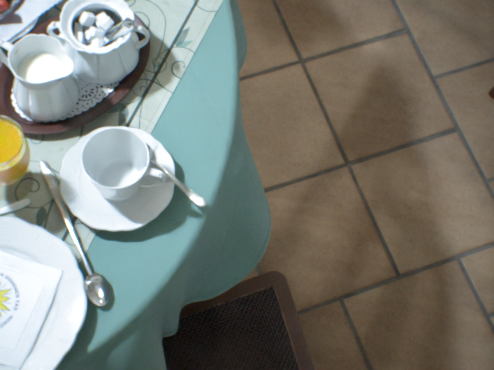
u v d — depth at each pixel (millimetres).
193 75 1170
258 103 2010
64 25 1090
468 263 1903
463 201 1959
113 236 1075
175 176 1112
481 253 1915
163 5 1207
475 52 2112
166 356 1301
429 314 1852
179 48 1183
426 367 1808
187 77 1169
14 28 1151
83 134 1123
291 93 2027
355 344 1814
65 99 1093
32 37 1061
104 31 1105
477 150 2011
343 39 2095
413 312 1851
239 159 1157
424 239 1916
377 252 1895
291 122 1999
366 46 2093
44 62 1083
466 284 1885
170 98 1154
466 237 1926
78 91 1120
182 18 1202
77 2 1104
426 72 2080
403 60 2087
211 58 1183
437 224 1932
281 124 1994
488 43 2124
